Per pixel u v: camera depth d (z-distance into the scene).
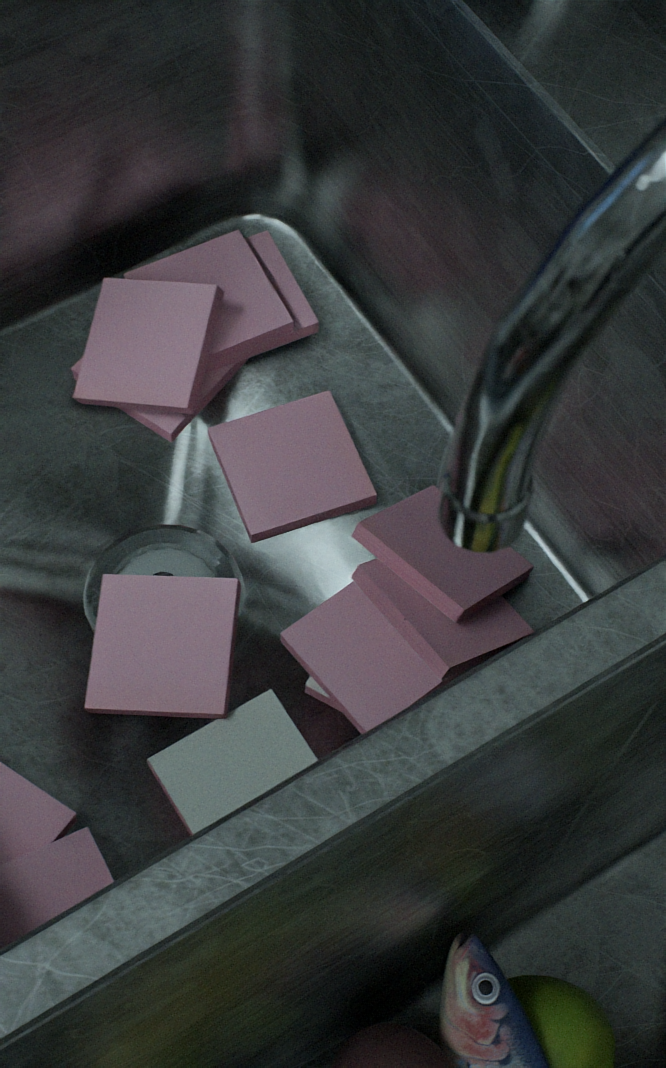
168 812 0.884
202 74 0.954
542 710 0.608
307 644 0.907
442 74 0.814
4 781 0.874
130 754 0.899
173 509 0.969
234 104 0.985
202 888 0.576
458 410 0.982
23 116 0.902
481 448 0.423
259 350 1.004
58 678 0.919
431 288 0.936
